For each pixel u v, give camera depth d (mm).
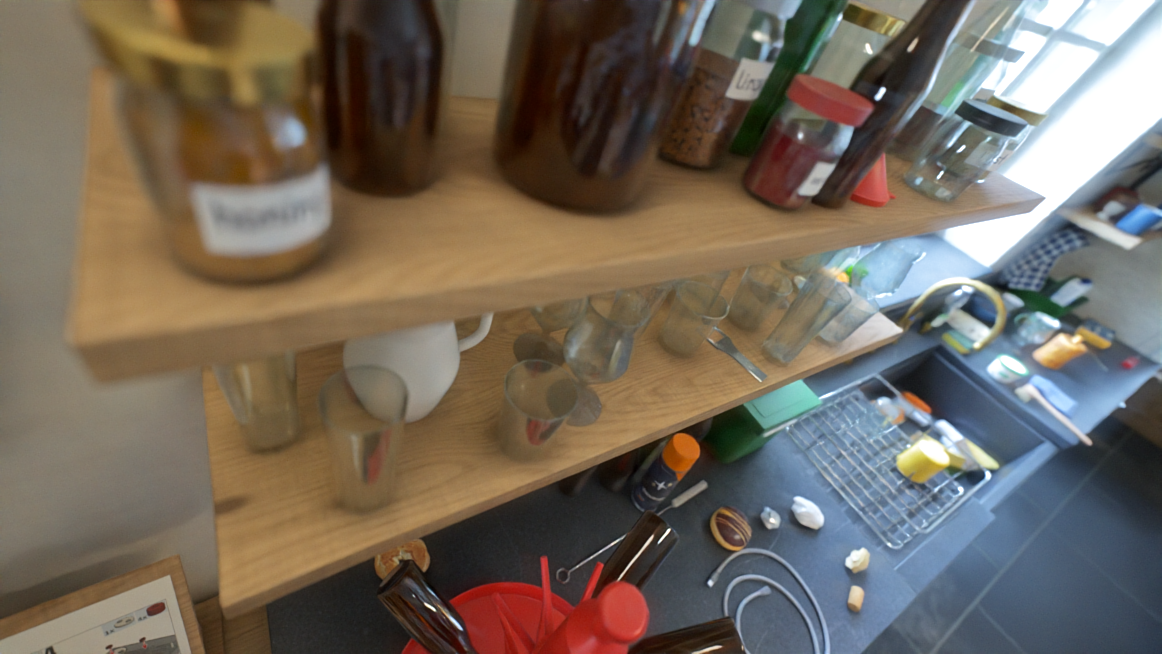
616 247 334
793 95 411
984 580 2325
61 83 323
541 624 647
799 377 800
